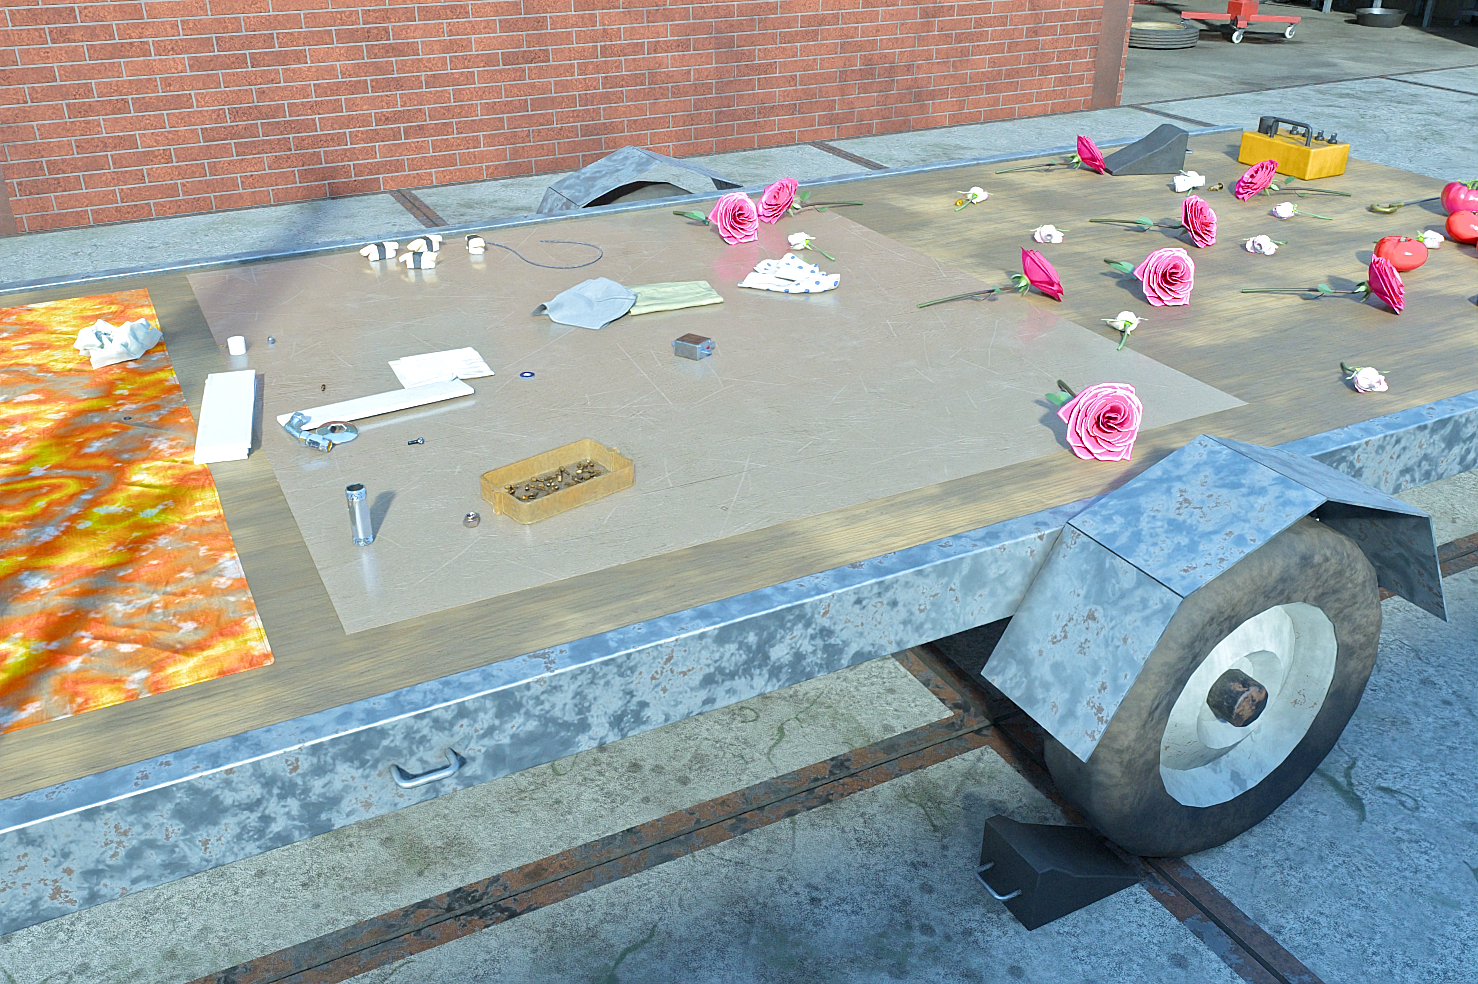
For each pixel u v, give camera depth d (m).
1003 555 1.664
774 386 2.141
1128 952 1.734
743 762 2.083
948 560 1.620
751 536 1.693
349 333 2.356
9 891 1.207
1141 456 1.910
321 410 2.021
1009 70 6.507
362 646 1.464
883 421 2.017
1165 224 3.018
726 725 2.168
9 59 4.499
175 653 1.449
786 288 2.560
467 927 1.770
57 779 1.260
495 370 2.200
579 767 2.070
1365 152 5.973
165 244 4.618
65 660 1.436
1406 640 2.400
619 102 5.610
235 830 1.295
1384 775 2.059
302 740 1.295
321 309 2.472
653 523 1.721
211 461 1.879
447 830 1.940
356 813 1.356
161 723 1.338
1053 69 6.634
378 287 2.590
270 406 2.062
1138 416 1.890
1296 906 1.809
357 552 1.651
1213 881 1.851
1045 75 6.626
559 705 1.423
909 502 1.779
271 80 4.921
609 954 1.729
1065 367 2.220
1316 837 1.932
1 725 1.333
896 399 2.094
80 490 1.801
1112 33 6.718
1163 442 1.954
